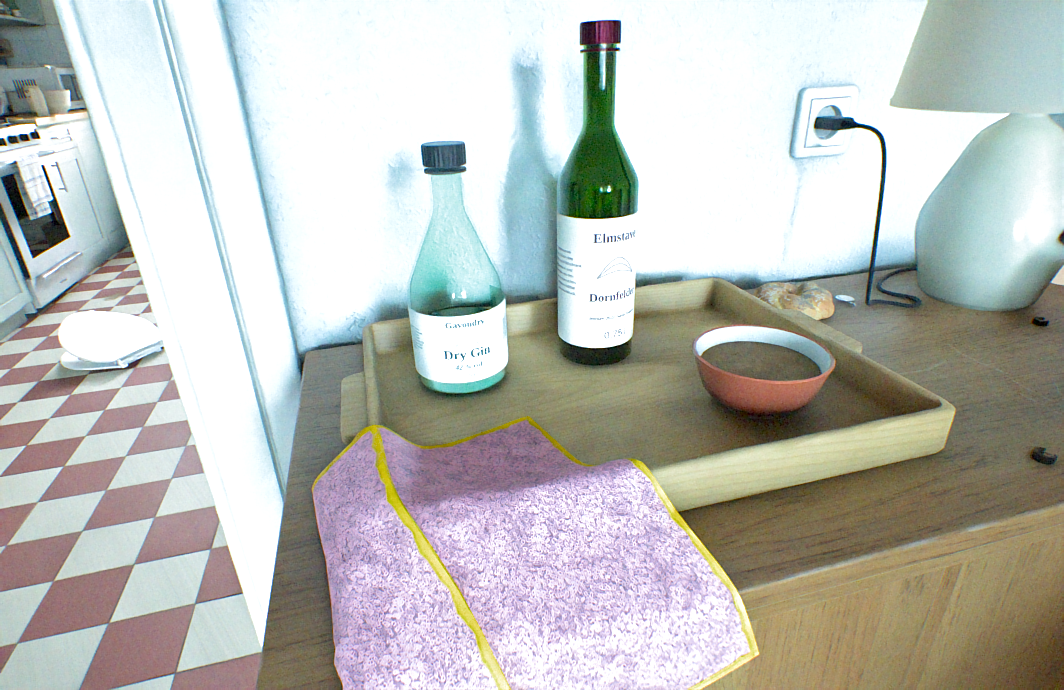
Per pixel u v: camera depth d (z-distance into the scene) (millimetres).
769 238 779
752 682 429
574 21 611
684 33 645
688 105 679
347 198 623
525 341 639
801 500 402
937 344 607
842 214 794
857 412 487
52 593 1357
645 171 697
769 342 527
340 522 354
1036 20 527
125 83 523
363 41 569
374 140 607
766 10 658
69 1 492
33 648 1226
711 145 706
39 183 2980
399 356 618
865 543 365
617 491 359
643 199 711
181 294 606
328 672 300
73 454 1868
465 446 458
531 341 639
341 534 346
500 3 587
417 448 442
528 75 621
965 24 573
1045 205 614
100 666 1181
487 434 472
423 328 510
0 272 2724
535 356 605
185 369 638
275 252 619
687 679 334
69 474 1772
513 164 654
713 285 701
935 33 606
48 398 2212
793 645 424
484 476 418
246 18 538
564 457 440
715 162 716
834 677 456
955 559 391
